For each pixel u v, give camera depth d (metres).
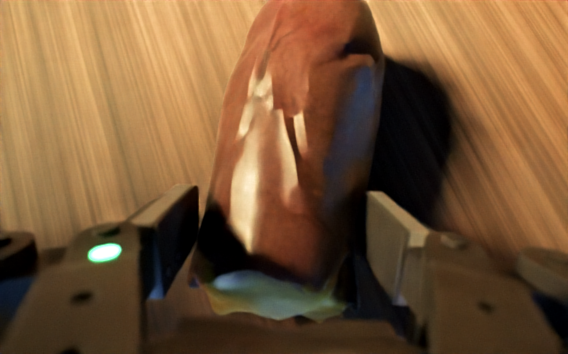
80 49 0.158
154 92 0.153
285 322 0.130
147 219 0.071
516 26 0.169
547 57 0.165
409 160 0.149
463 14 0.170
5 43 0.157
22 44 0.157
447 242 0.062
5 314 0.053
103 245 0.055
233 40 0.162
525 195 0.146
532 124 0.155
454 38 0.166
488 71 0.162
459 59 0.163
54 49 0.157
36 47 0.157
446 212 0.143
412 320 0.066
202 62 0.158
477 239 0.141
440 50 0.164
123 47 0.159
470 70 0.162
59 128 0.147
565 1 0.175
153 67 0.156
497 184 0.147
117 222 0.066
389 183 0.146
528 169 0.149
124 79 0.154
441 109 0.156
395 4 0.170
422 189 0.145
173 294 0.131
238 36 0.162
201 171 0.144
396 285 0.075
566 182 0.148
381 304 0.132
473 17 0.170
